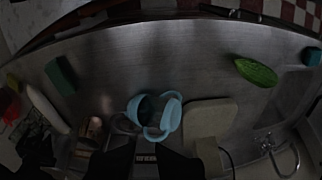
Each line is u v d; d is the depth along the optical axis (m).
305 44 0.230
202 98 0.362
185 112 0.345
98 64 0.296
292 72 0.445
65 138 0.508
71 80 0.319
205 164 0.344
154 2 0.955
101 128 0.381
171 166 0.086
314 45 0.223
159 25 0.245
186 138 0.419
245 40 0.255
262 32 0.237
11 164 0.369
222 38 0.257
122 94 0.353
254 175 0.459
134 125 0.418
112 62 0.294
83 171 0.348
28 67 0.289
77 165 0.359
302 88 0.378
